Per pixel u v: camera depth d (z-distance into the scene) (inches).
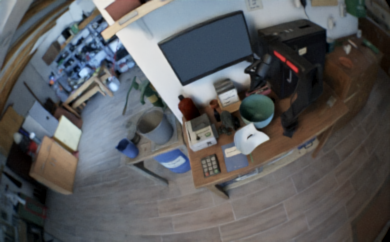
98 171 85.39
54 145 83.86
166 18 23.27
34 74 138.58
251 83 25.27
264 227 36.59
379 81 29.68
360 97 25.60
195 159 32.03
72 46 138.18
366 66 15.93
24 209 58.58
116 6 15.16
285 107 29.70
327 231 22.21
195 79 30.48
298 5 19.74
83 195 77.65
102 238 53.52
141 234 50.69
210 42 25.05
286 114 22.33
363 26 30.98
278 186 43.35
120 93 136.85
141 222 54.64
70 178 86.77
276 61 24.84
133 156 44.01
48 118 95.72
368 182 19.63
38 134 87.93
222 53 26.91
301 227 29.65
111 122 112.59
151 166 71.88
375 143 23.86
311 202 33.16
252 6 22.40
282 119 23.62
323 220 26.12
